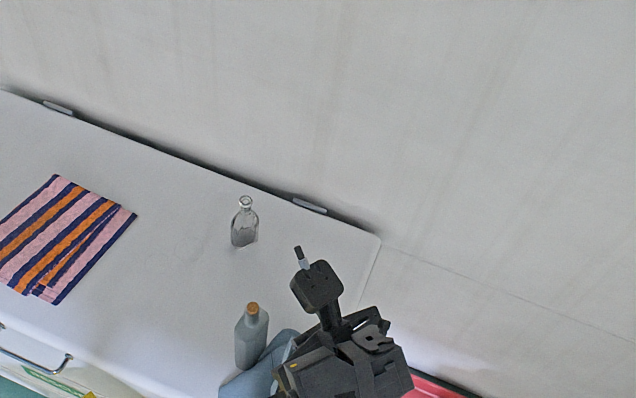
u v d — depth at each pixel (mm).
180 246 1049
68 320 920
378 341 522
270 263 1054
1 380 1406
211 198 1138
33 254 975
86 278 976
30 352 1043
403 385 502
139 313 947
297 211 1149
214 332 944
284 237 1100
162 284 990
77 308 936
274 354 905
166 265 1017
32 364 880
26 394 1393
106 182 1125
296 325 976
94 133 1210
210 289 998
